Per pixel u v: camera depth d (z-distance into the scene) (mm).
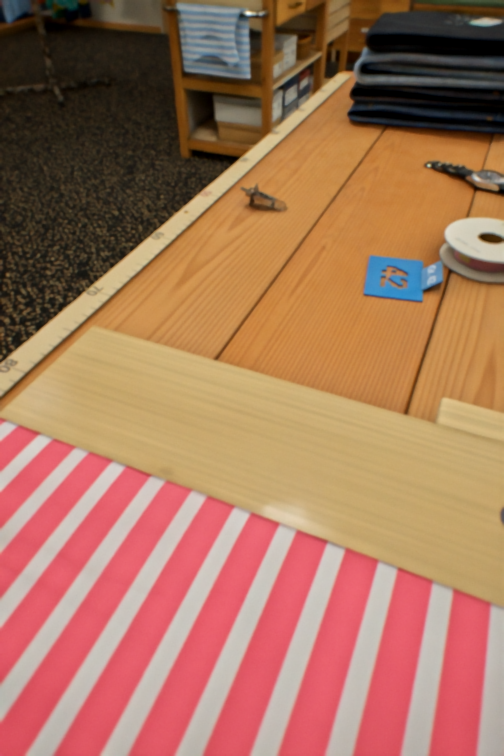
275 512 262
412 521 258
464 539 251
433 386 350
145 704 198
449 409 312
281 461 285
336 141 676
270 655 210
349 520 258
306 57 3004
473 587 234
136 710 197
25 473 276
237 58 2455
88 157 3014
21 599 227
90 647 213
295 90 2994
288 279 445
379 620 220
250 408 314
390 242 489
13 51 4819
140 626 218
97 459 283
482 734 191
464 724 193
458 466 282
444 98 707
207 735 191
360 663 207
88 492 267
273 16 2396
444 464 283
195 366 341
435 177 593
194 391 324
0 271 2144
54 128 3361
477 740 189
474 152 644
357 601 226
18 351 375
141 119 3480
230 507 262
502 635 216
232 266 461
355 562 239
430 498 267
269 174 603
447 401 316
